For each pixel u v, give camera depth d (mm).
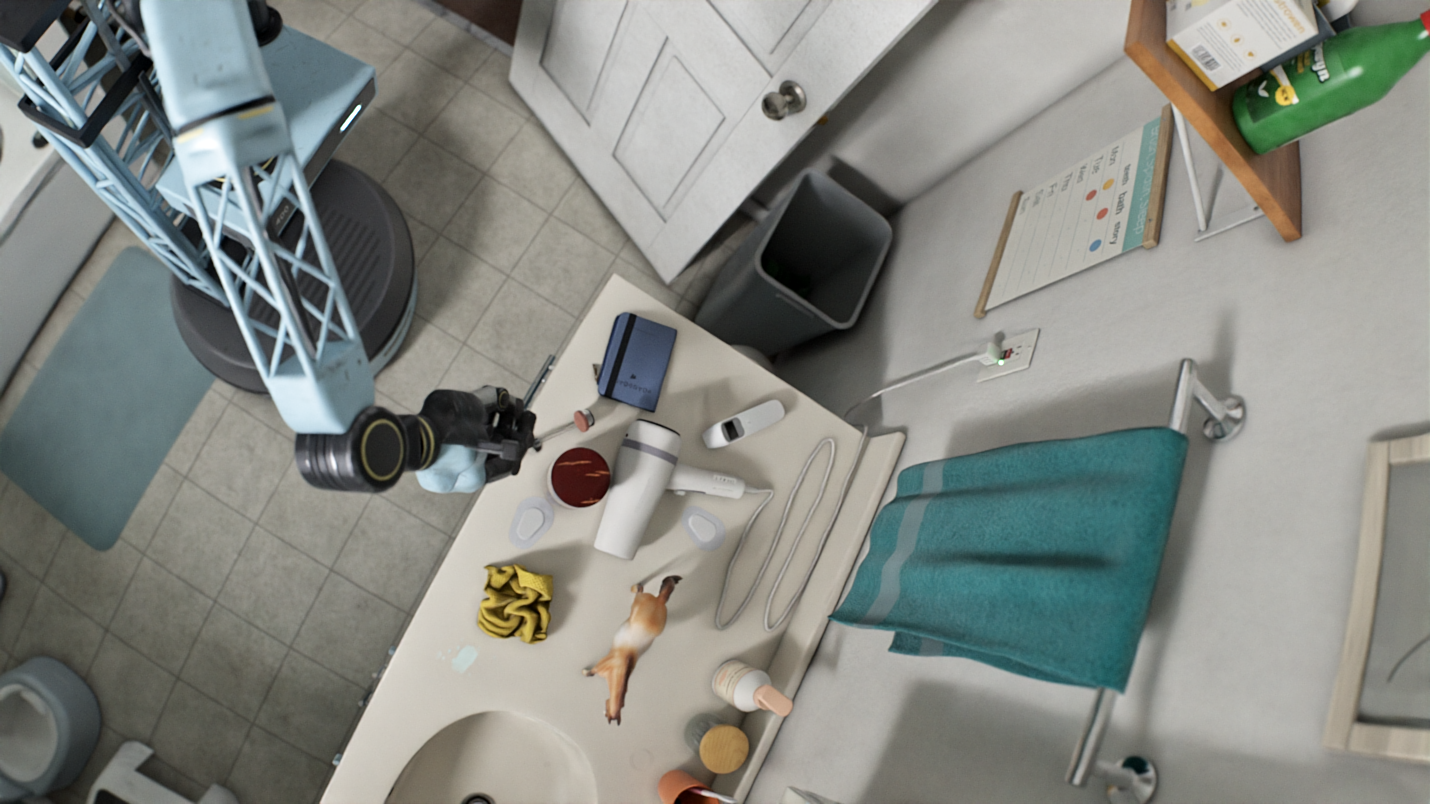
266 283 1376
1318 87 467
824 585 1092
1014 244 1149
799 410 1192
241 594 1514
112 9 374
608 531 991
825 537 1168
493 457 821
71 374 1404
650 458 998
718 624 1079
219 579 1499
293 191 955
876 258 1686
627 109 1599
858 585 879
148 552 1437
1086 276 920
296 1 1749
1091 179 1016
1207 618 504
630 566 1050
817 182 1679
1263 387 559
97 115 653
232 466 1552
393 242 1496
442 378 1783
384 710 889
